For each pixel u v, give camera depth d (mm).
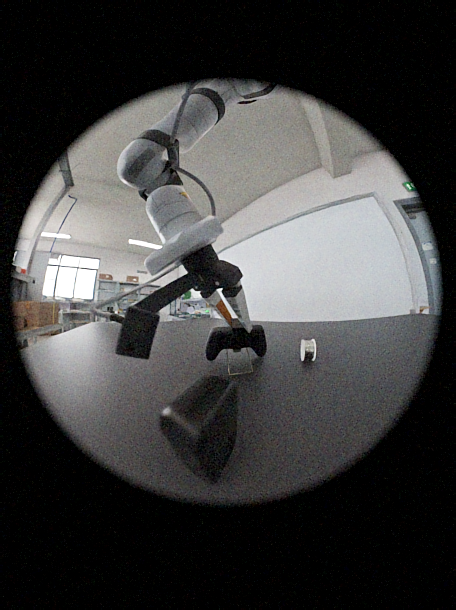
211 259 144
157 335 449
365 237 335
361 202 293
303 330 443
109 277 2361
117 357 181
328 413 52
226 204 1876
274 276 846
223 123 402
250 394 124
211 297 201
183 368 201
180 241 84
